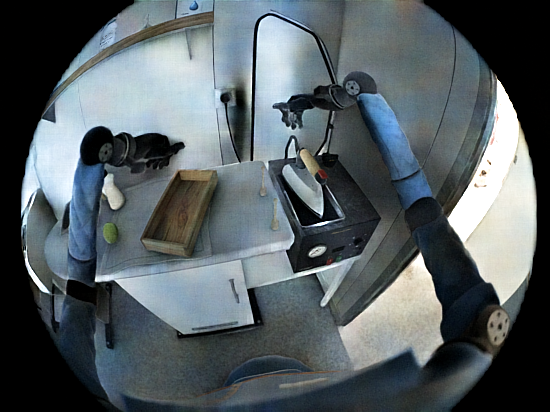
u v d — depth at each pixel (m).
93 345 0.195
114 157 0.275
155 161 0.450
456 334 0.176
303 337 1.230
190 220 0.626
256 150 0.982
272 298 1.402
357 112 0.738
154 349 1.071
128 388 0.801
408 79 0.444
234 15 0.496
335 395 0.130
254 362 0.975
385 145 0.380
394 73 0.486
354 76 0.345
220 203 0.693
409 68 0.420
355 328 1.262
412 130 0.507
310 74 0.762
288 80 0.765
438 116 0.397
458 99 0.310
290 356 1.146
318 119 0.940
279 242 0.609
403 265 0.687
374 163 0.725
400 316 1.297
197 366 1.051
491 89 0.184
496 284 0.888
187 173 0.722
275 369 0.945
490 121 0.247
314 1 0.492
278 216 0.668
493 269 0.946
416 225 0.373
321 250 0.725
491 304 0.148
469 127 0.308
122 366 0.911
